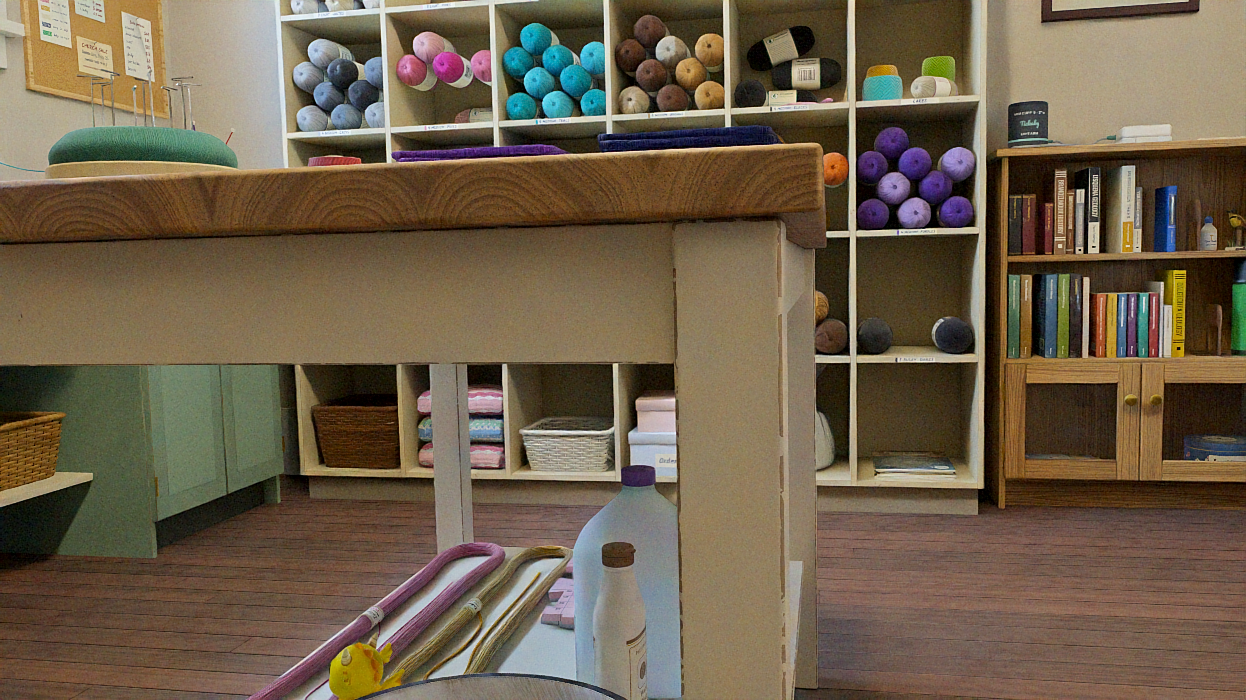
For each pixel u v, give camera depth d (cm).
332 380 327.0
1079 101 291.1
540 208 45.4
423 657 123.1
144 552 250.8
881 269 303.7
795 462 161.6
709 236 46.4
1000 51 294.1
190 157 56.5
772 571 47.2
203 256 53.4
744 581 47.5
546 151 72.7
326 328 52.4
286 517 289.7
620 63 282.9
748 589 47.5
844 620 195.9
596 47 282.2
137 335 54.6
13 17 280.2
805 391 160.2
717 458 47.3
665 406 289.5
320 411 308.7
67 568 244.0
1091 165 288.8
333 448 310.2
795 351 160.0
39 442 240.8
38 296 55.7
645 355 49.1
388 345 51.8
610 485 293.5
